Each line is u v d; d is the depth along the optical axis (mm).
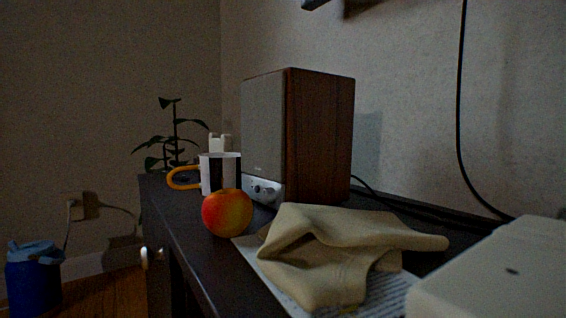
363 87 612
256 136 410
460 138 449
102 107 1101
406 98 525
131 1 1108
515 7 385
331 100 399
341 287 197
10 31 941
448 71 458
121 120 1143
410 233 294
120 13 1093
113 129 1132
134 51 1136
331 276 210
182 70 1250
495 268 142
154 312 599
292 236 236
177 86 1248
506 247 167
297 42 807
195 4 1243
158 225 431
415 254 277
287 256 251
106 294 1023
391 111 555
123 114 1144
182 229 337
